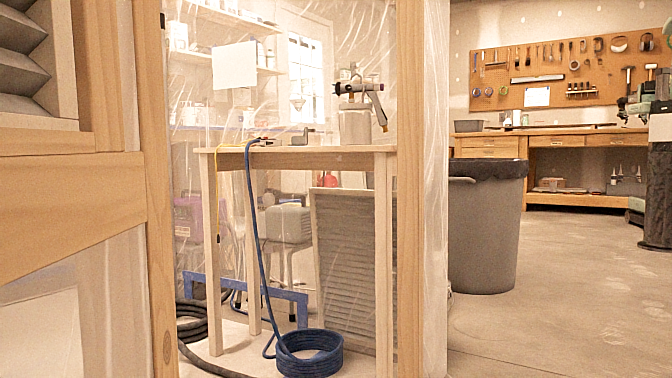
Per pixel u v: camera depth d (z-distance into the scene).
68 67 0.288
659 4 4.827
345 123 1.394
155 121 0.427
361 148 1.266
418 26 1.148
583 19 5.201
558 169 5.482
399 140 1.204
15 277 0.226
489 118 5.844
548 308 2.121
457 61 5.988
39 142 0.248
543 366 1.575
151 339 0.414
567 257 3.045
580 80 5.252
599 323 1.938
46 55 0.274
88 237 0.298
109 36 0.335
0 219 0.216
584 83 5.234
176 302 2.031
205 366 1.570
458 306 2.166
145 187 0.399
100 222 0.315
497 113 5.787
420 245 1.214
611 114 5.146
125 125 0.394
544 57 5.377
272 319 1.426
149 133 0.411
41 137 0.250
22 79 0.255
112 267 0.462
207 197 1.622
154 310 0.414
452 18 5.969
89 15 0.306
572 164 5.398
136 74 0.390
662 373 1.515
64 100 0.282
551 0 5.351
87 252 0.476
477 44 5.835
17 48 0.261
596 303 2.176
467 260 2.307
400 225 1.226
